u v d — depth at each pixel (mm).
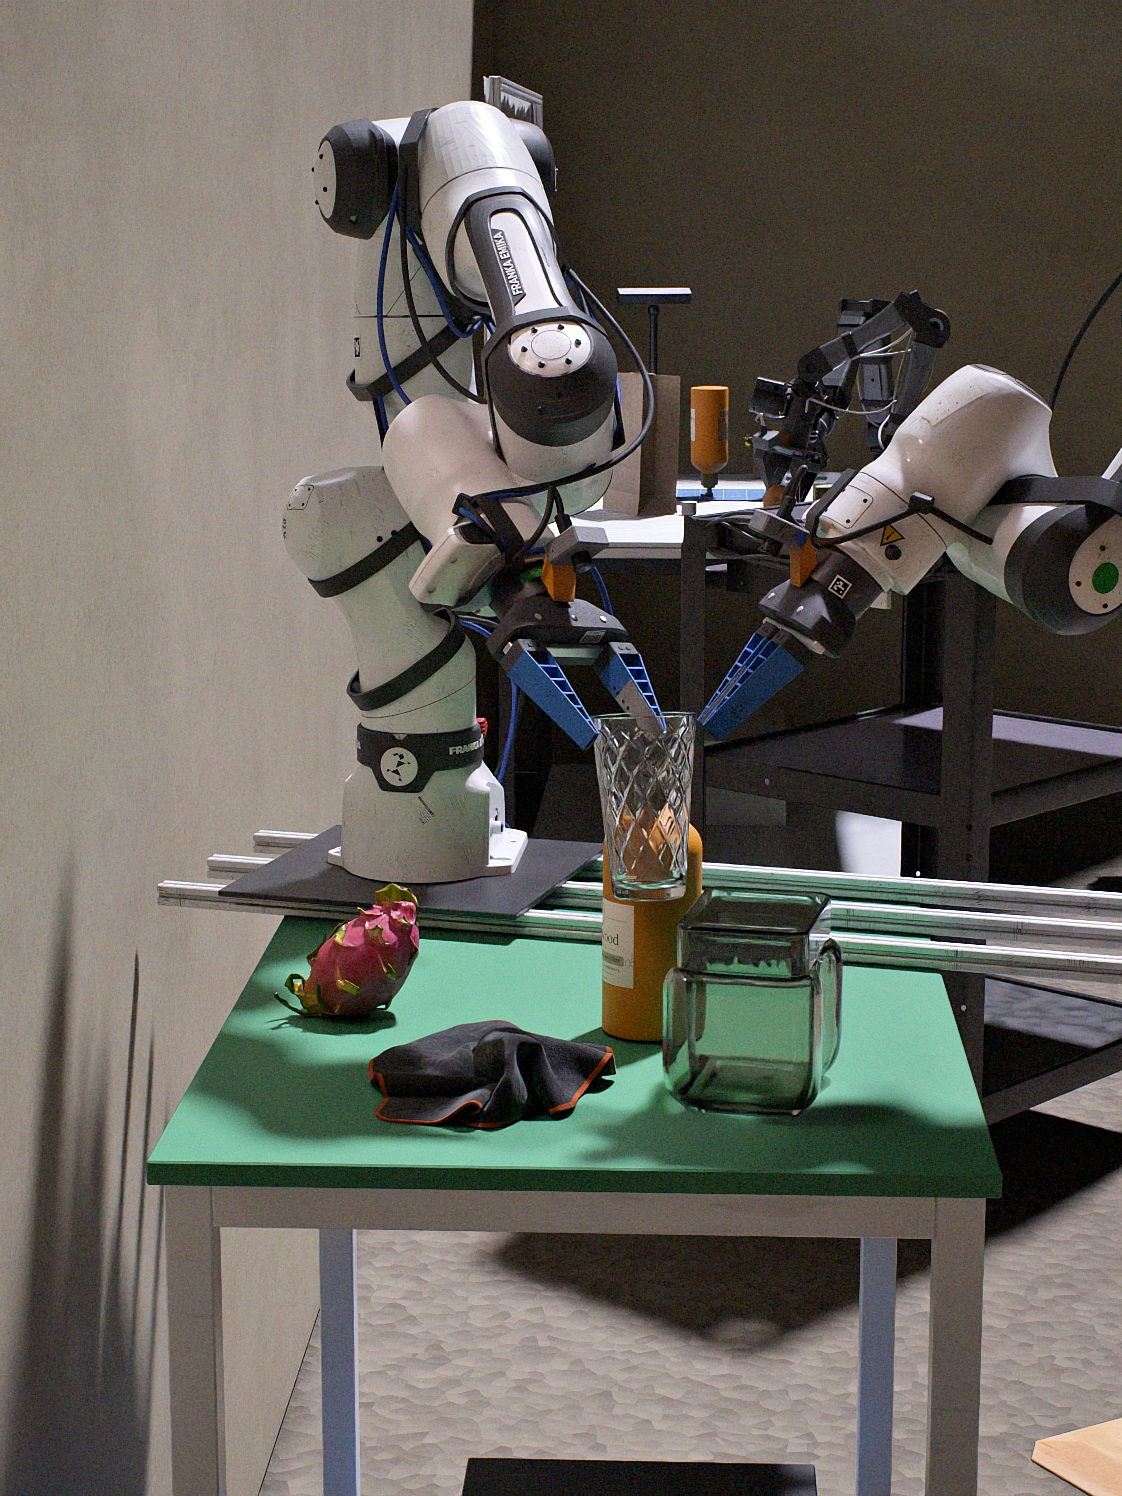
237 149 3288
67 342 2400
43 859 2327
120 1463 2668
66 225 2392
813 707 7774
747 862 5824
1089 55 7411
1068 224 7496
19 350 2228
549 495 2211
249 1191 2040
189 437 2989
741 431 7638
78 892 2462
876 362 6129
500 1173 2018
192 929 3032
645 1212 2030
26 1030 2272
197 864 3060
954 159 7477
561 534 2197
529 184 2421
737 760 4598
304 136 3854
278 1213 2042
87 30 2468
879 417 6183
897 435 2158
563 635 2208
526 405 2211
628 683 2222
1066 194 7482
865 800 4430
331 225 2562
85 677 2483
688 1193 2016
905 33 7421
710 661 7761
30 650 2274
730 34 7441
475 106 2466
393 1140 2072
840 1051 2284
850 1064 2250
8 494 2197
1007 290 7536
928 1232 2023
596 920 2607
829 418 5923
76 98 2427
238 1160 2030
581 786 6551
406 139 2456
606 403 2228
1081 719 7748
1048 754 4681
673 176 7517
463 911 2619
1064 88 7430
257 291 3448
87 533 2486
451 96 6194
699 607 4599
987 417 2128
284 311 3679
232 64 3247
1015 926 2606
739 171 7507
